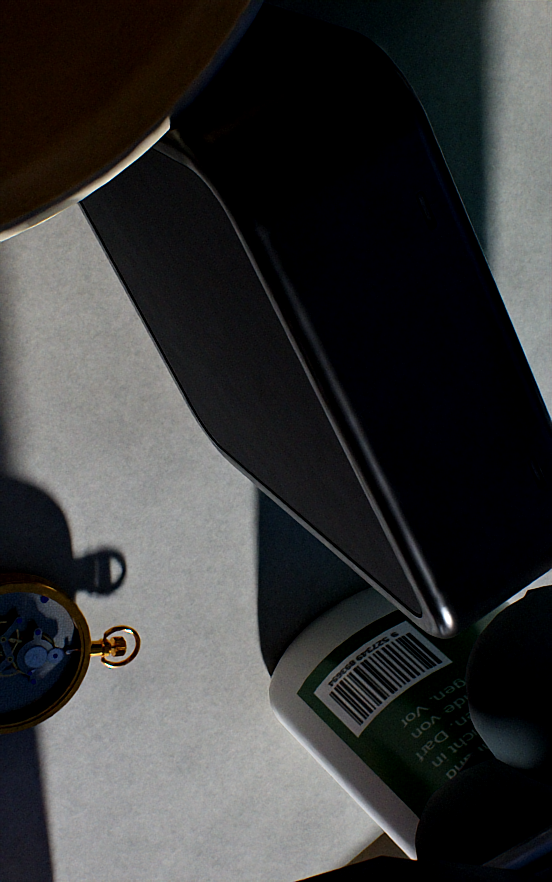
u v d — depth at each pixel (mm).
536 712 200
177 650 467
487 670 206
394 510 322
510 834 222
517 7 440
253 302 315
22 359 418
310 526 390
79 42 327
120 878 486
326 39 299
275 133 289
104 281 420
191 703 475
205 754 483
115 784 474
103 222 392
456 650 446
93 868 481
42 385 423
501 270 467
